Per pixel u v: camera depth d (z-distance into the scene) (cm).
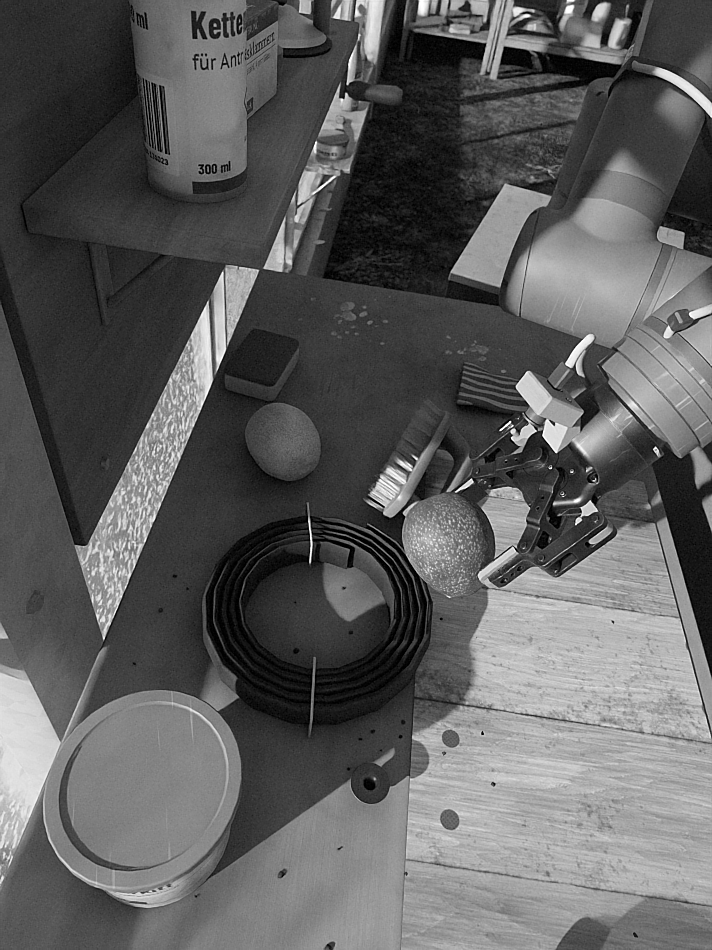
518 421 56.9
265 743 53.1
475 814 51.1
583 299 58.7
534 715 57.1
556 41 467.5
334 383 85.1
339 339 91.8
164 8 36.5
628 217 58.0
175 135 41.2
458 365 90.8
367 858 48.3
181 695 45.5
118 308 60.0
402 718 55.8
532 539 50.7
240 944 44.0
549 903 47.5
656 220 59.3
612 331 59.5
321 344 90.5
